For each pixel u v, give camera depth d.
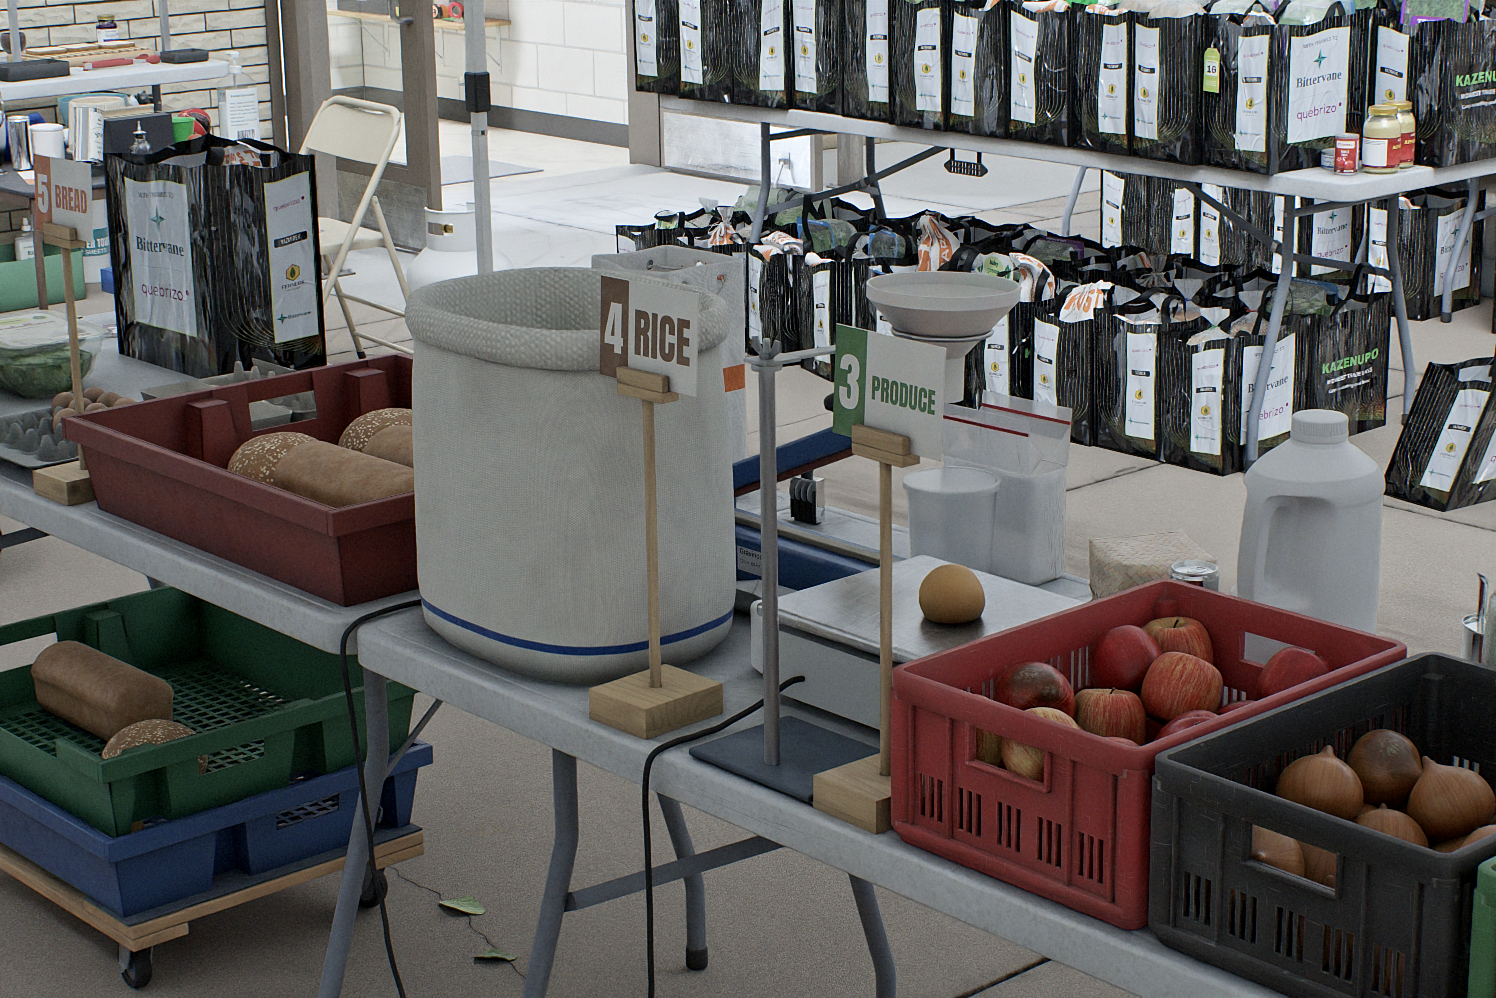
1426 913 2.074
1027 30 6.704
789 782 2.646
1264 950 2.215
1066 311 6.823
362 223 9.639
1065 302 6.834
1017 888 2.423
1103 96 6.541
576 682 2.962
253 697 4.331
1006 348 6.899
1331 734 2.420
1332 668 2.556
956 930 4.066
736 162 10.779
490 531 2.950
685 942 4.041
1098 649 2.628
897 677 2.476
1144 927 2.340
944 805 2.473
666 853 4.363
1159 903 2.287
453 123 12.632
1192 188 6.903
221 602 3.381
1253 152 6.233
